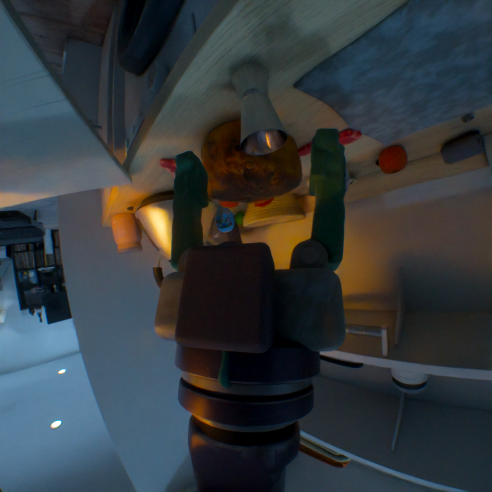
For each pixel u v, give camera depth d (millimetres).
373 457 392
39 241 1268
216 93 194
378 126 289
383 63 159
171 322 84
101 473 1106
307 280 77
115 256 694
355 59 156
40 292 3282
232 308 59
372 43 135
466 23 94
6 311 2753
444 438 359
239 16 113
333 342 67
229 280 63
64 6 444
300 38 137
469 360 269
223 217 669
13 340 2837
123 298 695
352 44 140
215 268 66
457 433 353
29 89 106
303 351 69
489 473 216
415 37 122
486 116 245
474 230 408
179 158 141
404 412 498
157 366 740
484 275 397
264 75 167
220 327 58
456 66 148
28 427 1476
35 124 141
